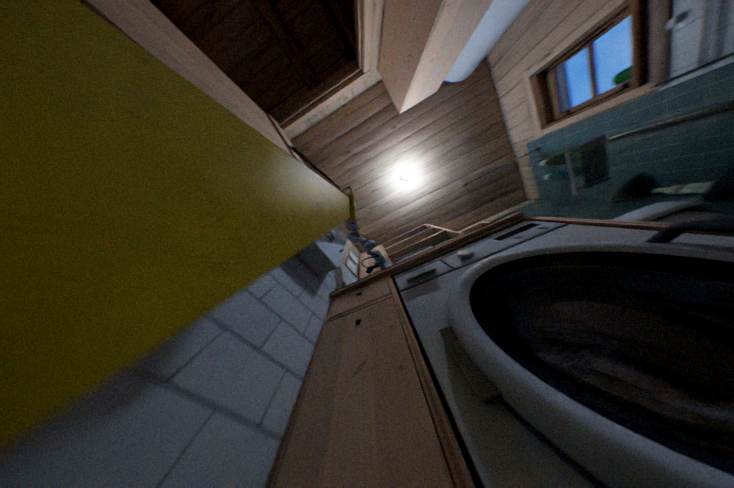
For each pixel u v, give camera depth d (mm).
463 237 622
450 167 1675
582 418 147
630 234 328
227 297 62
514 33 1127
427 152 1619
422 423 218
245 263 71
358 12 857
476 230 620
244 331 340
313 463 234
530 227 504
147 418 192
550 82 1162
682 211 498
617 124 981
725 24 625
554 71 1119
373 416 251
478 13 771
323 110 1402
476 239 606
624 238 326
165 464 185
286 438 282
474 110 1487
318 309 601
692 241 265
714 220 442
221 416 242
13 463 132
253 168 78
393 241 1843
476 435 190
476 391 207
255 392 294
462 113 1495
